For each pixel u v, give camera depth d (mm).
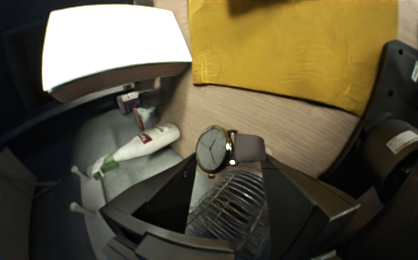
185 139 322
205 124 228
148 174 338
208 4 103
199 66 169
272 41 87
